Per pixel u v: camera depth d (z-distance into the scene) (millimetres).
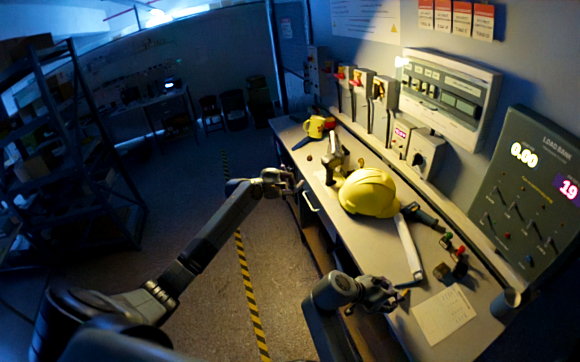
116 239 1894
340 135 1485
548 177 277
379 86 928
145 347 90
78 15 3095
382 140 1150
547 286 275
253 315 1371
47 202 1706
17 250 1650
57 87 1283
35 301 1345
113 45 2927
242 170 2819
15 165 1223
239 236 1988
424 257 685
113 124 3628
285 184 753
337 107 1575
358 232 851
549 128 262
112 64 3102
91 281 1635
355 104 1325
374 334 842
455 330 436
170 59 3194
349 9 1039
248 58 3693
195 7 4986
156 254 1898
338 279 471
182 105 3153
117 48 2974
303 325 1265
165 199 2558
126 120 3669
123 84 3309
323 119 1441
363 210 872
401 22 739
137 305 312
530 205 335
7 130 1119
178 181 2824
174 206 2436
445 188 760
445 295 543
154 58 3279
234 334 1264
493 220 467
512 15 301
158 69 3368
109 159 3745
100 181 1785
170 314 429
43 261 1807
